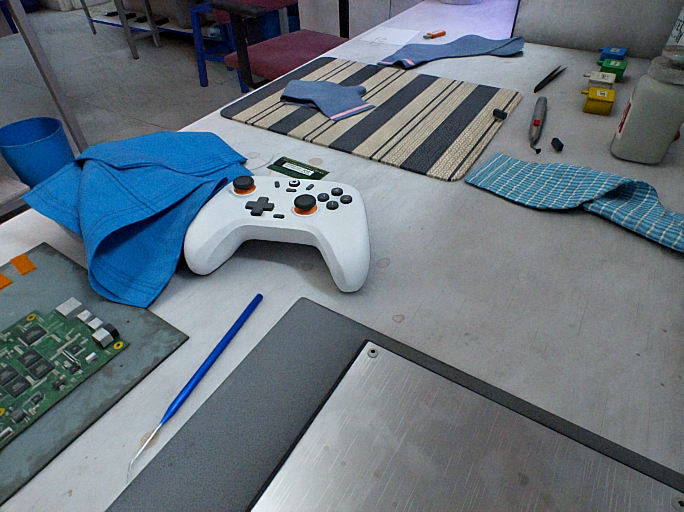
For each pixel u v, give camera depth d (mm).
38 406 271
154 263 355
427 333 312
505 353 298
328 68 711
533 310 326
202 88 2667
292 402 212
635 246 376
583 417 263
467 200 433
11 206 1534
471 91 626
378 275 357
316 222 342
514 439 188
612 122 551
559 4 735
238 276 361
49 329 317
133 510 178
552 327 313
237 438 200
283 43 1692
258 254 381
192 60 3060
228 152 495
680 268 355
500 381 282
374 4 2019
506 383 281
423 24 902
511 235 391
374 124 555
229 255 365
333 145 516
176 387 285
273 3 1704
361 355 222
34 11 4261
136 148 443
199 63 2585
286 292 346
